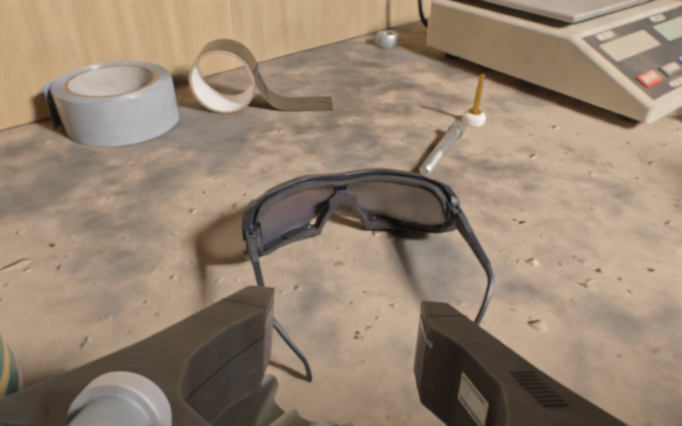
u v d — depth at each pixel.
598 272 0.335
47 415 0.090
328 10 0.694
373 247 0.353
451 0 0.643
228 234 0.363
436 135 0.496
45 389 0.097
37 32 0.470
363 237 0.362
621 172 0.443
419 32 0.783
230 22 0.601
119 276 0.325
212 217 0.379
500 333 0.291
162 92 0.473
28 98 0.490
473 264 0.340
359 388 0.260
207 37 0.589
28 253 0.342
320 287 0.320
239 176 0.428
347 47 0.717
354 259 0.342
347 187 0.355
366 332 0.290
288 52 0.680
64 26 0.483
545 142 0.487
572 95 0.546
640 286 0.325
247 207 0.308
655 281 0.329
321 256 0.344
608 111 0.549
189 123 0.509
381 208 0.367
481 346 0.132
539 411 0.104
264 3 0.620
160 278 0.324
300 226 0.359
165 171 0.432
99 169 0.433
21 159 0.445
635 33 0.566
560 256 0.348
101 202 0.393
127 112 0.452
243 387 0.142
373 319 0.298
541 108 0.553
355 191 0.358
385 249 0.352
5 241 0.352
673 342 0.288
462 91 0.590
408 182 0.336
